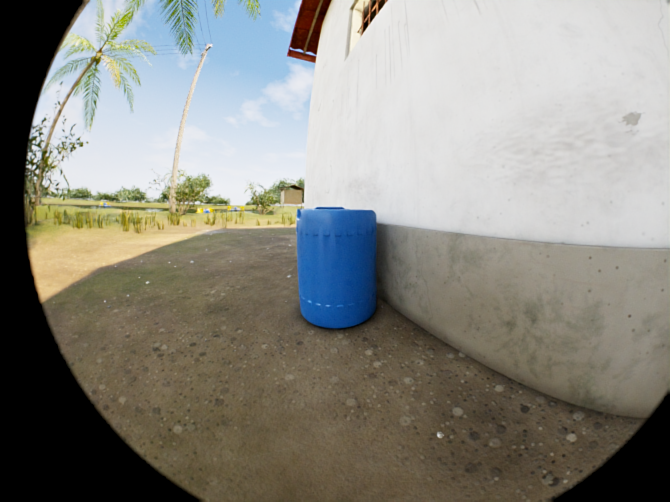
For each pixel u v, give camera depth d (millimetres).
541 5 221
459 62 434
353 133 1029
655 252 105
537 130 288
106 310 226
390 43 727
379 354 402
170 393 145
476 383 276
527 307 276
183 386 179
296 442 154
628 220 155
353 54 1109
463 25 406
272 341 413
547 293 250
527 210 308
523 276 294
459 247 429
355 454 146
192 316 422
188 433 89
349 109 1102
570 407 132
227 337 383
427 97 545
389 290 669
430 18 511
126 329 223
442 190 497
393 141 698
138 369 144
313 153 1943
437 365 350
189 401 153
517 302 295
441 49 484
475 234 406
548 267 256
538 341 241
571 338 192
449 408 228
